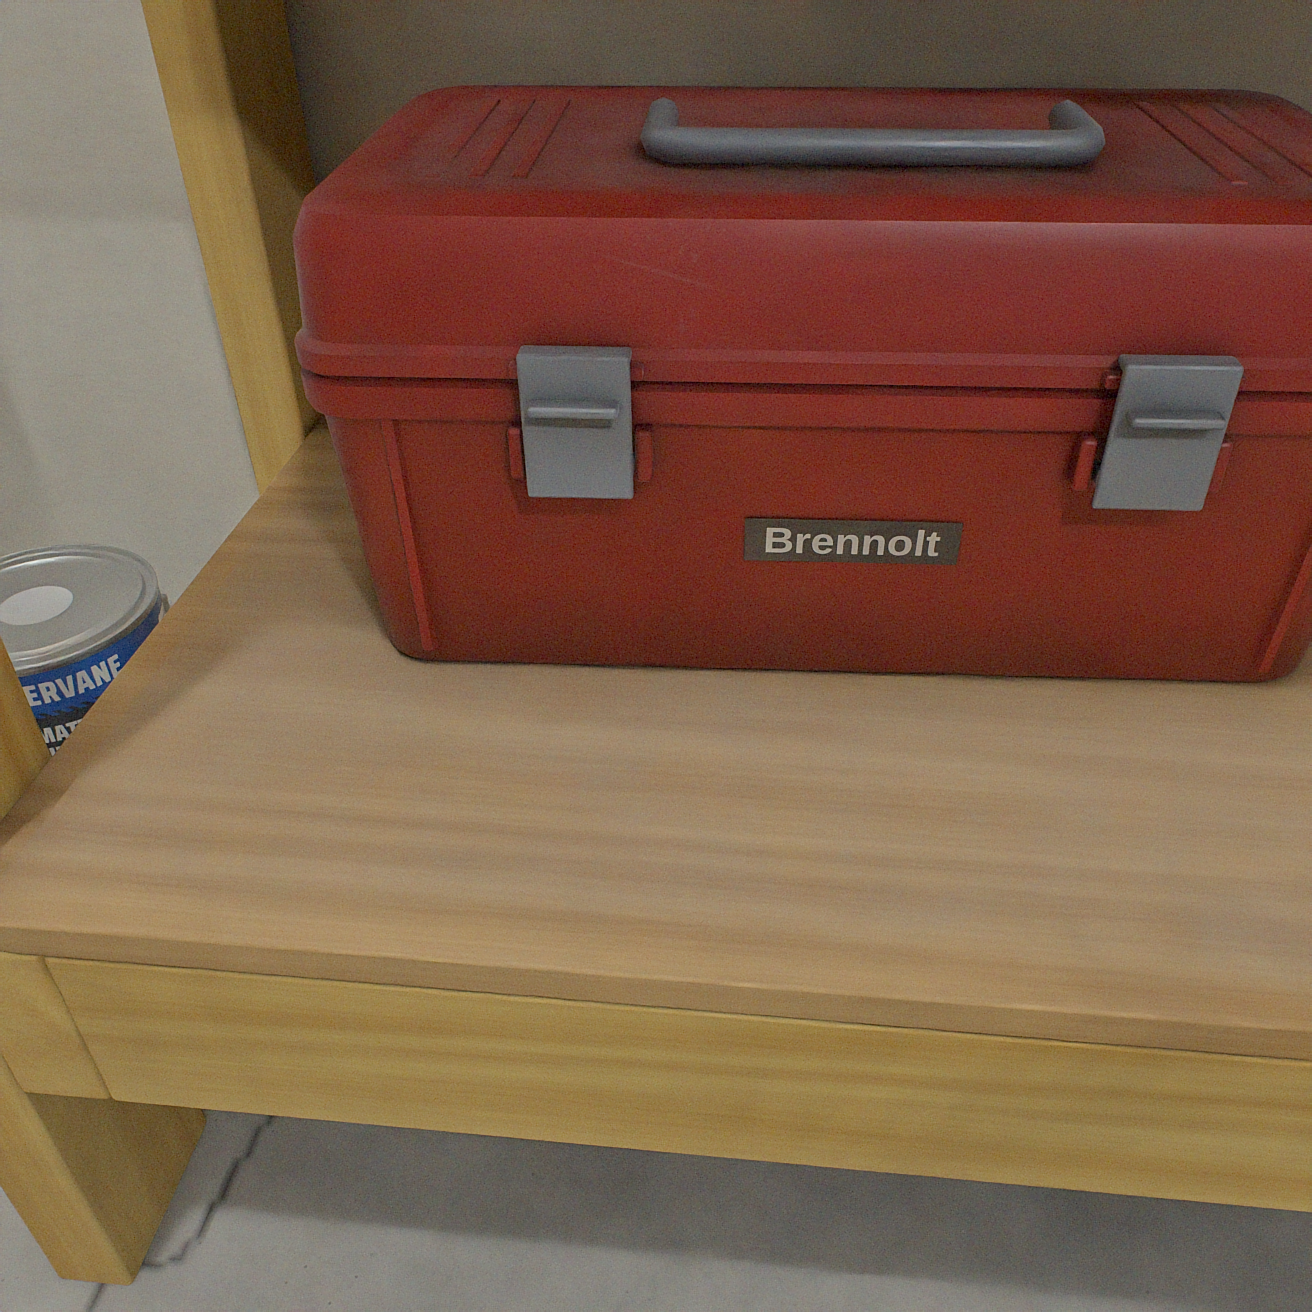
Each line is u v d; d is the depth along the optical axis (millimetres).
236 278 654
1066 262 399
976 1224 591
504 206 405
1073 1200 601
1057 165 429
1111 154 457
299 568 590
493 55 660
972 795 456
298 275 424
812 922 406
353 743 482
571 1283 568
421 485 463
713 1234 587
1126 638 495
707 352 421
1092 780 463
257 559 597
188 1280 569
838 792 458
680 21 641
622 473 437
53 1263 558
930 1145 428
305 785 462
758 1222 592
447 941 399
